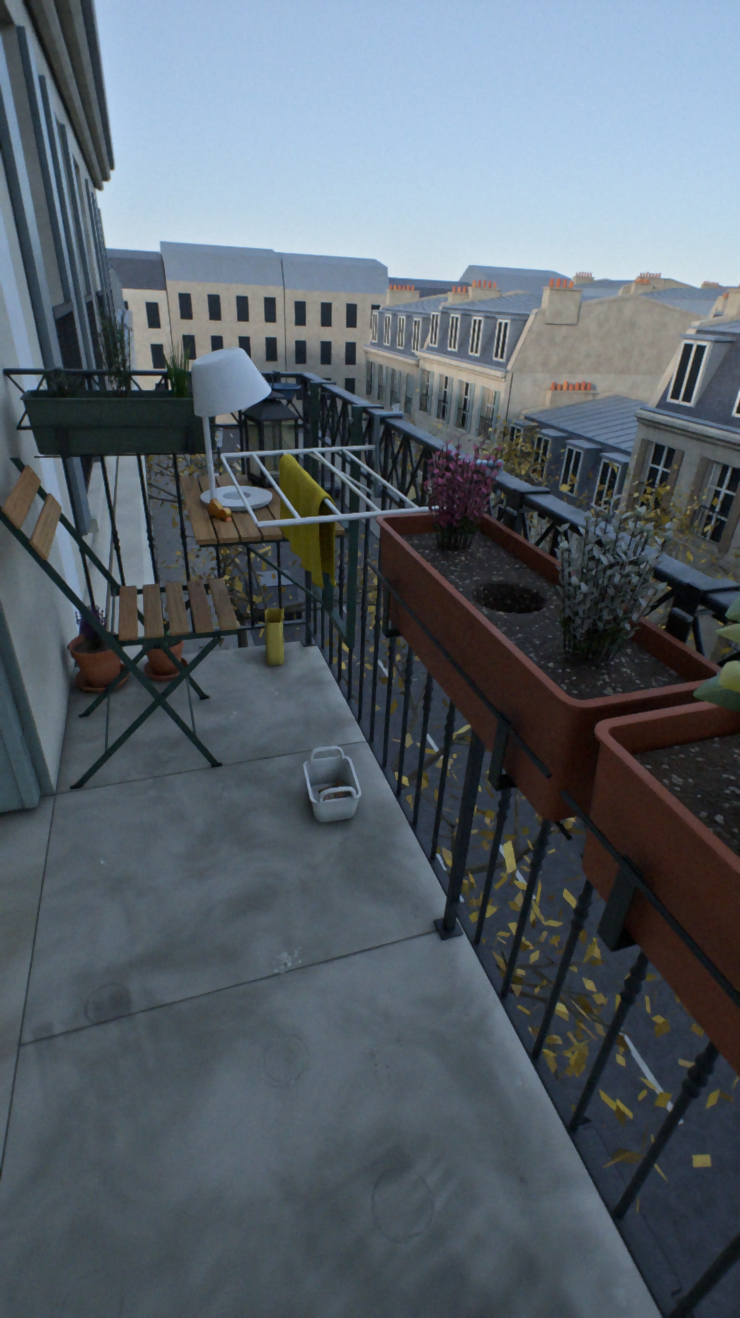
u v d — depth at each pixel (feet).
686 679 1.981
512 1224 3.179
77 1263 2.978
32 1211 3.136
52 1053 3.777
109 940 4.440
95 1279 2.934
